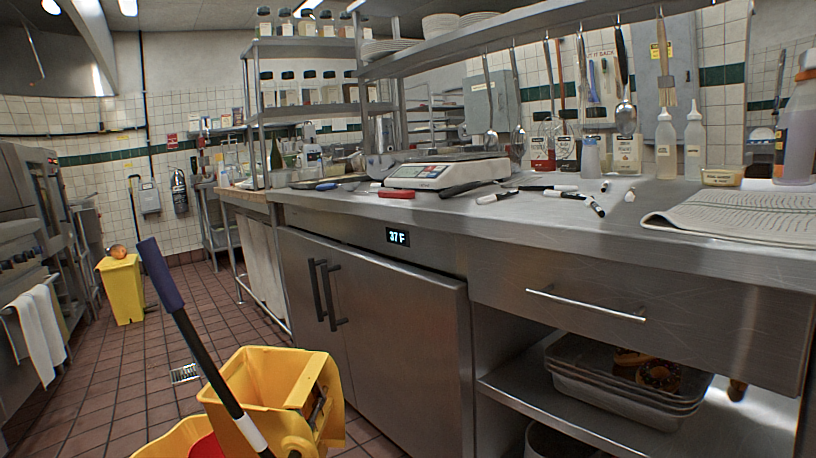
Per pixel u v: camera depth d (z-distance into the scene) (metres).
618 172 1.040
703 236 0.389
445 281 0.810
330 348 1.381
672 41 1.789
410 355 0.944
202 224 4.180
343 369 1.325
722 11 1.638
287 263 1.584
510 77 2.779
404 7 1.704
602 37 2.222
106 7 2.872
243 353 0.730
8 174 1.639
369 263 1.017
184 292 3.172
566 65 2.489
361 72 1.688
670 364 0.647
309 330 1.532
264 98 1.657
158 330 2.365
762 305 0.358
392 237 0.991
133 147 3.646
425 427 0.960
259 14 1.589
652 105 1.981
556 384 0.740
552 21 1.024
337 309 1.249
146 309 2.659
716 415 0.567
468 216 0.664
